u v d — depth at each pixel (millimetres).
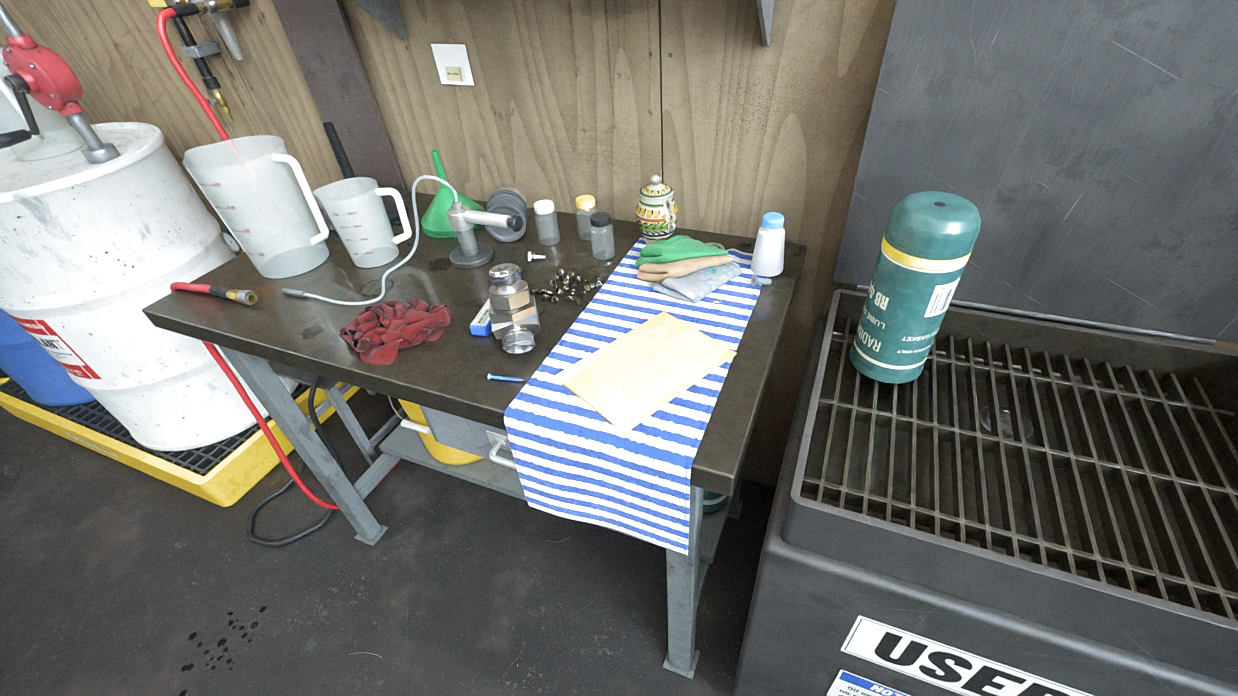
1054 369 957
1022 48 744
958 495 735
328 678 1360
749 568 1514
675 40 980
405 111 1312
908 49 793
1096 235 830
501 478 1530
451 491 1773
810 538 717
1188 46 683
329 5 1171
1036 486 789
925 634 731
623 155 1165
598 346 880
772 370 1392
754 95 988
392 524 1691
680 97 1041
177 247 1518
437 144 1339
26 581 1615
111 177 1348
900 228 750
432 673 1354
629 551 1574
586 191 1260
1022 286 910
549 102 1152
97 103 1765
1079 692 681
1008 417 890
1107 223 817
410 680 1345
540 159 1252
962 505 722
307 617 1482
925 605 689
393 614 1474
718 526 1375
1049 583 599
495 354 884
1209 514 697
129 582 1593
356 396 2150
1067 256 861
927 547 639
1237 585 633
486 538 1634
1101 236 829
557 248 1140
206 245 1604
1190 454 816
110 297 1429
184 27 1342
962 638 704
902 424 850
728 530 1607
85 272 1377
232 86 1481
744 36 934
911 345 842
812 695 1004
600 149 1177
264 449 1836
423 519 1698
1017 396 865
